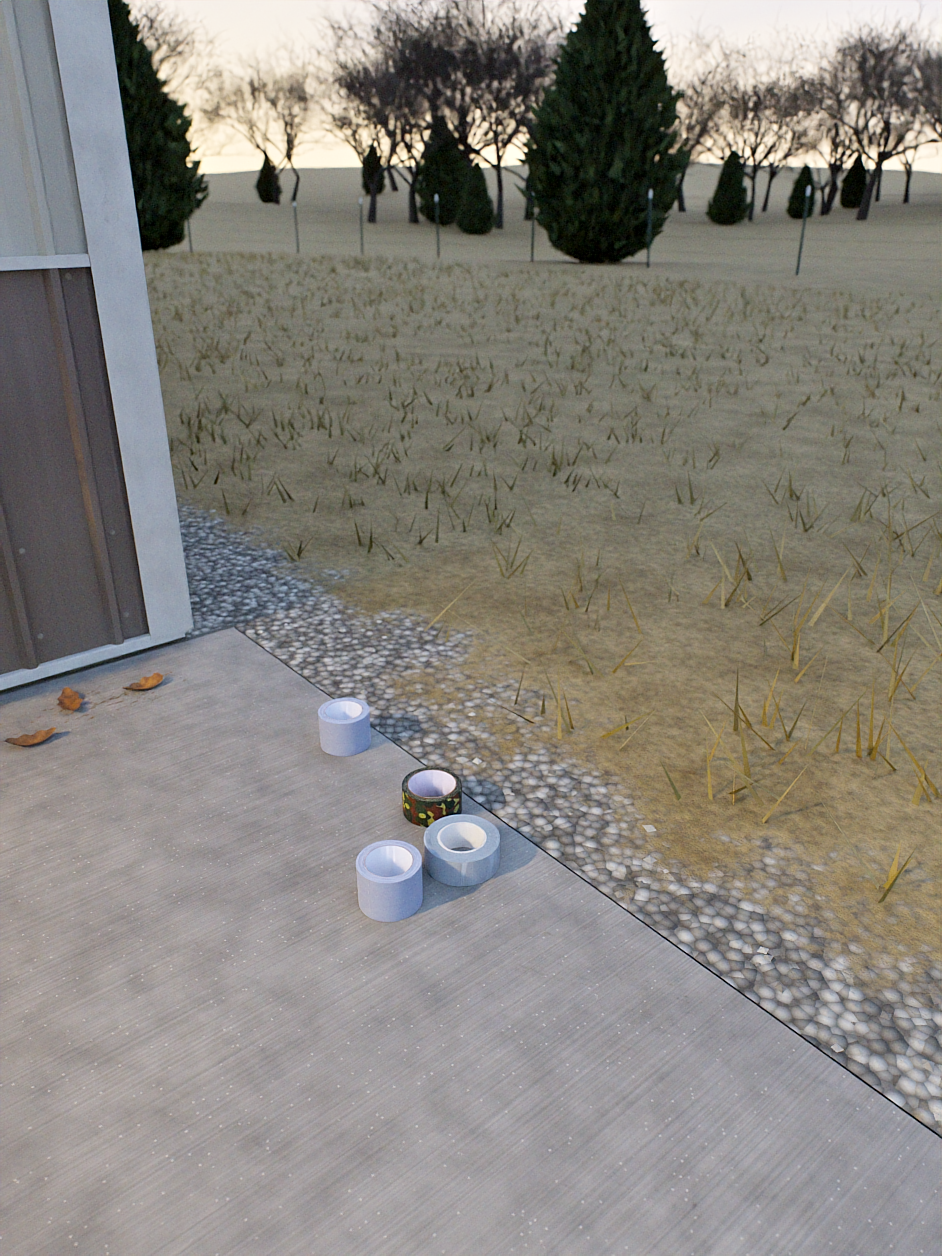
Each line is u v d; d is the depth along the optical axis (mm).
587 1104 1174
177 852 1624
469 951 1411
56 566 2137
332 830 1679
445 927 1457
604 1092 1190
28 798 1769
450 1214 1048
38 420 2009
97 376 2057
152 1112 1165
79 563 2168
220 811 1731
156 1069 1222
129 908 1497
